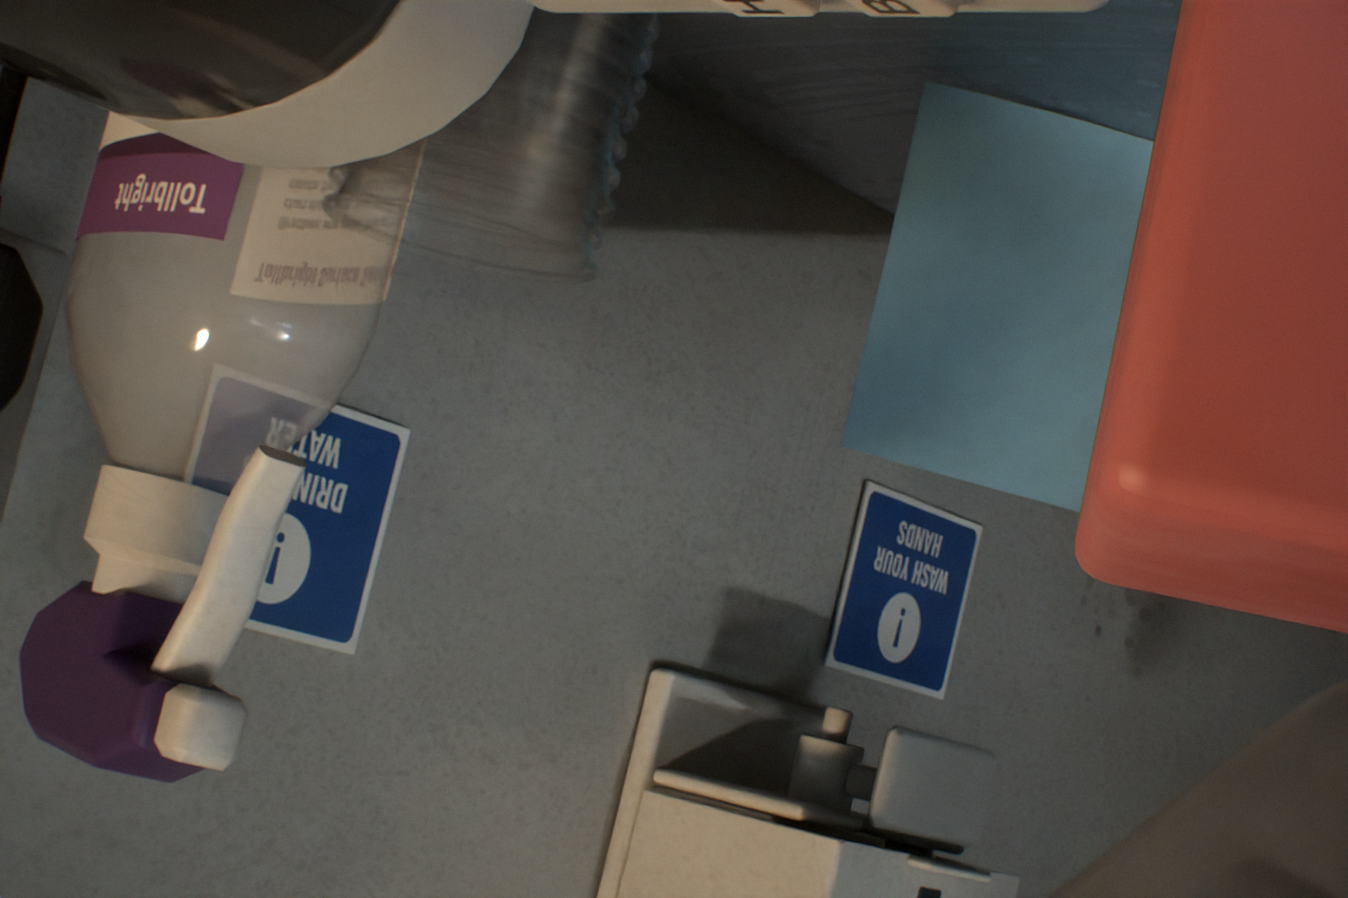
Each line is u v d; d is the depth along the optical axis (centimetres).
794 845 88.3
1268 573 27.4
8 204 72.3
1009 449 79.1
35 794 75.0
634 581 93.8
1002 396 79.1
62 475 74.7
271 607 80.7
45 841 75.5
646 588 94.3
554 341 89.4
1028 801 114.9
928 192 78.9
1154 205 25.5
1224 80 25.2
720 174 95.0
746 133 92.9
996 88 79.3
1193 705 125.1
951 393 78.7
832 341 101.0
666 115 92.5
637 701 94.6
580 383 90.6
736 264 96.2
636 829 92.8
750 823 89.7
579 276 90.0
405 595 85.4
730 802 91.3
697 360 95.1
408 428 84.7
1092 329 79.9
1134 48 72.0
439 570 86.4
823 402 100.9
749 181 96.3
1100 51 73.0
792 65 82.4
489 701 88.8
